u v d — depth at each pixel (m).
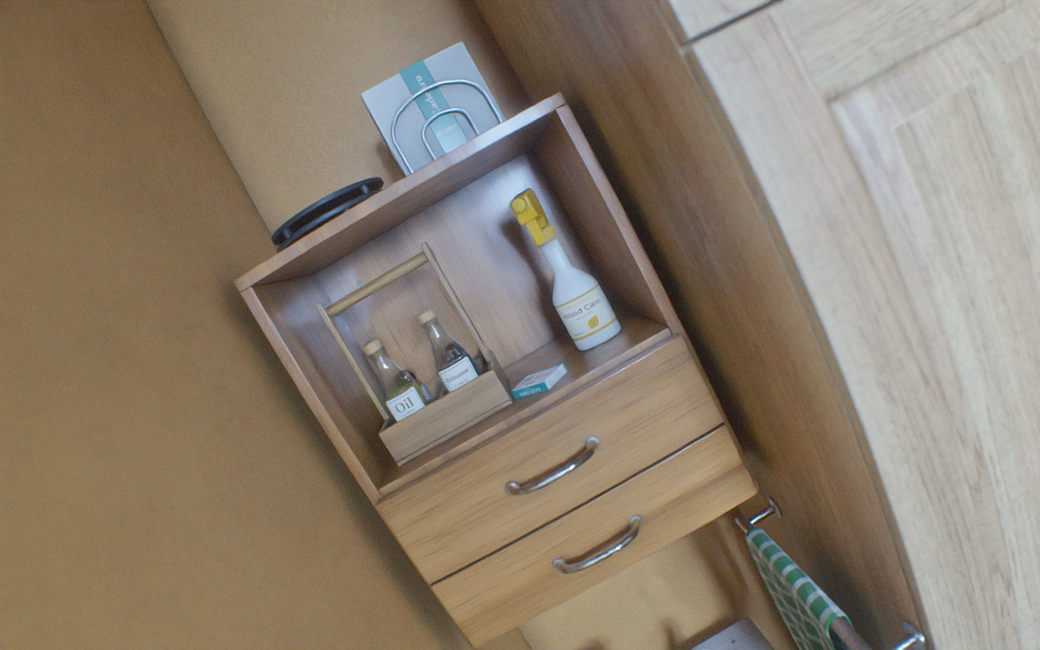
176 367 0.500
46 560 0.274
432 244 0.949
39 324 0.357
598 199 0.700
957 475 0.431
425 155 0.719
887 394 0.415
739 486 0.720
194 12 0.882
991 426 0.429
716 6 0.365
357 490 0.744
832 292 0.400
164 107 0.754
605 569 0.724
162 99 0.759
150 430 0.422
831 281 0.398
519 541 0.711
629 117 0.555
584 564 0.683
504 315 0.974
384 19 0.908
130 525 0.352
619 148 0.638
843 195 0.390
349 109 0.926
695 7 0.364
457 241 0.951
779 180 0.385
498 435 0.699
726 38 0.369
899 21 0.374
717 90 0.374
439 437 0.756
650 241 0.722
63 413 0.342
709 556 1.088
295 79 0.912
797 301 0.423
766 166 0.383
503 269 0.963
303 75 0.912
